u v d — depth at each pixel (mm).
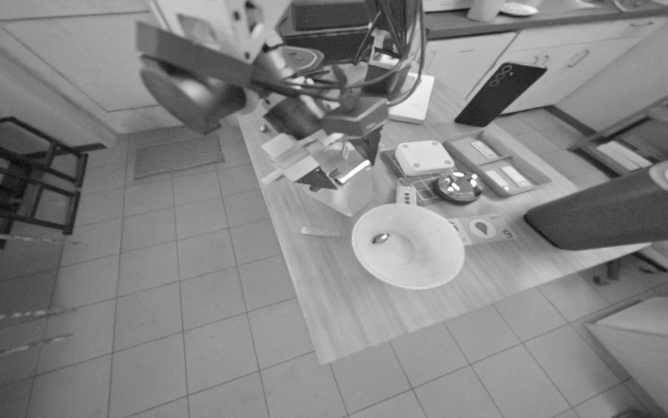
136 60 1314
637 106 1601
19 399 888
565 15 1115
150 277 1161
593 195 285
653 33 1434
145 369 952
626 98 1633
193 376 943
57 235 1275
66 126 1428
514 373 980
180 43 136
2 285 1120
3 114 1260
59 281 1138
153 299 1104
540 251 356
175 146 1689
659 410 924
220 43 154
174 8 147
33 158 1573
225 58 148
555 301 1151
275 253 1252
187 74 154
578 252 357
